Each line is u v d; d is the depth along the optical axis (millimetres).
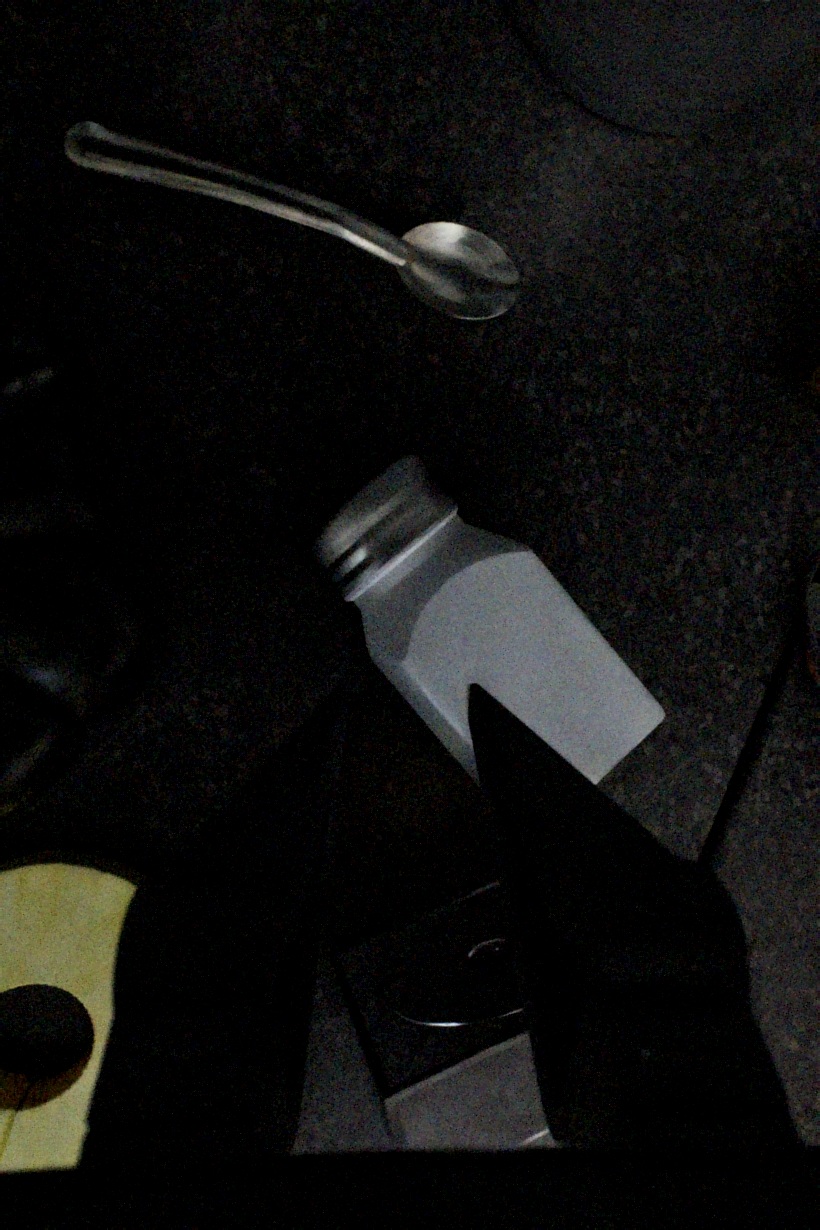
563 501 261
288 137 242
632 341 266
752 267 276
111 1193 92
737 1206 91
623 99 252
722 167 273
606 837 130
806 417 280
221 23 238
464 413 254
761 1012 276
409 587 208
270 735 241
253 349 240
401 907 249
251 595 239
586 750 209
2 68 226
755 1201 92
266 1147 106
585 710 210
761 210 277
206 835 130
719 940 107
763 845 277
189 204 236
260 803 138
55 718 183
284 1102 123
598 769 210
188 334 236
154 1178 93
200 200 237
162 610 197
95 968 216
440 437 252
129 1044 103
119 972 105
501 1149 98
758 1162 95
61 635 175
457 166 253
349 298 246
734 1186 93
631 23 228
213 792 237
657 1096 98
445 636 205
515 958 151
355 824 245
